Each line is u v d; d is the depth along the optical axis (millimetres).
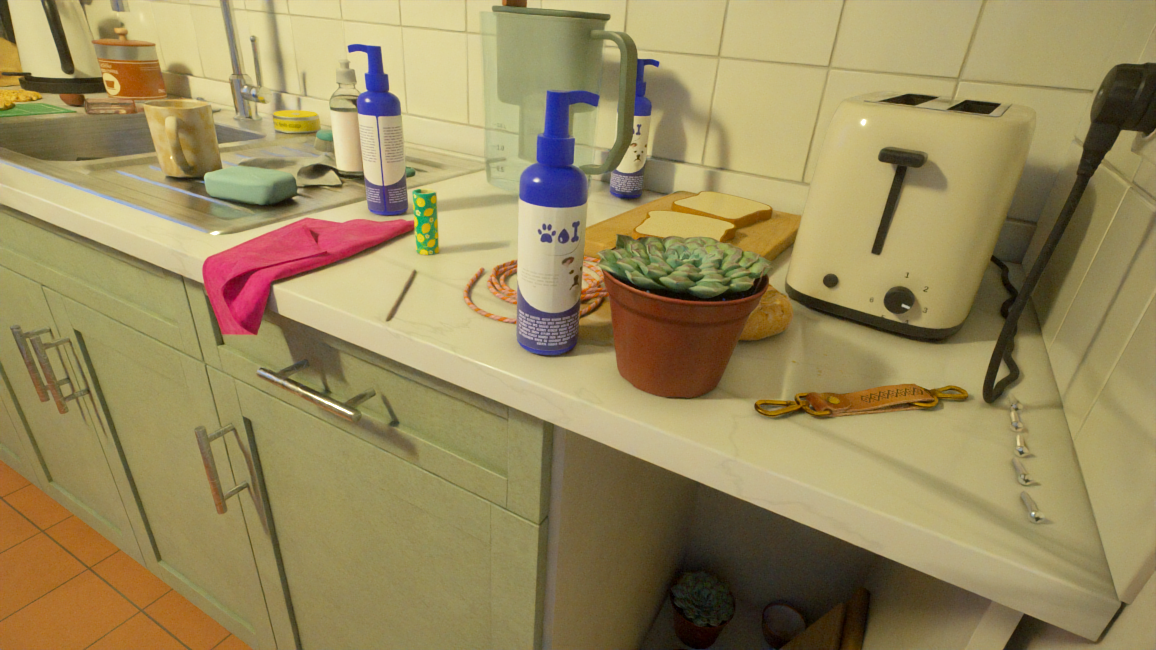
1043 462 400
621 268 410
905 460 392
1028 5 687
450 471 588
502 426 538
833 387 467
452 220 771
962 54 732
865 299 552
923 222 506
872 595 921
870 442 406
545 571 600
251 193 768
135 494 1077
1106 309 436
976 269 519
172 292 727
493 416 539
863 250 540
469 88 1093
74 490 1268
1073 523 350
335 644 903
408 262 635
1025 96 718
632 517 795
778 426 416
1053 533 342
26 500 1498
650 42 906
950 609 475
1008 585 326
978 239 501
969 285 525
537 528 555
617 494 706
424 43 1105
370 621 816
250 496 836
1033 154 734
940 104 553
